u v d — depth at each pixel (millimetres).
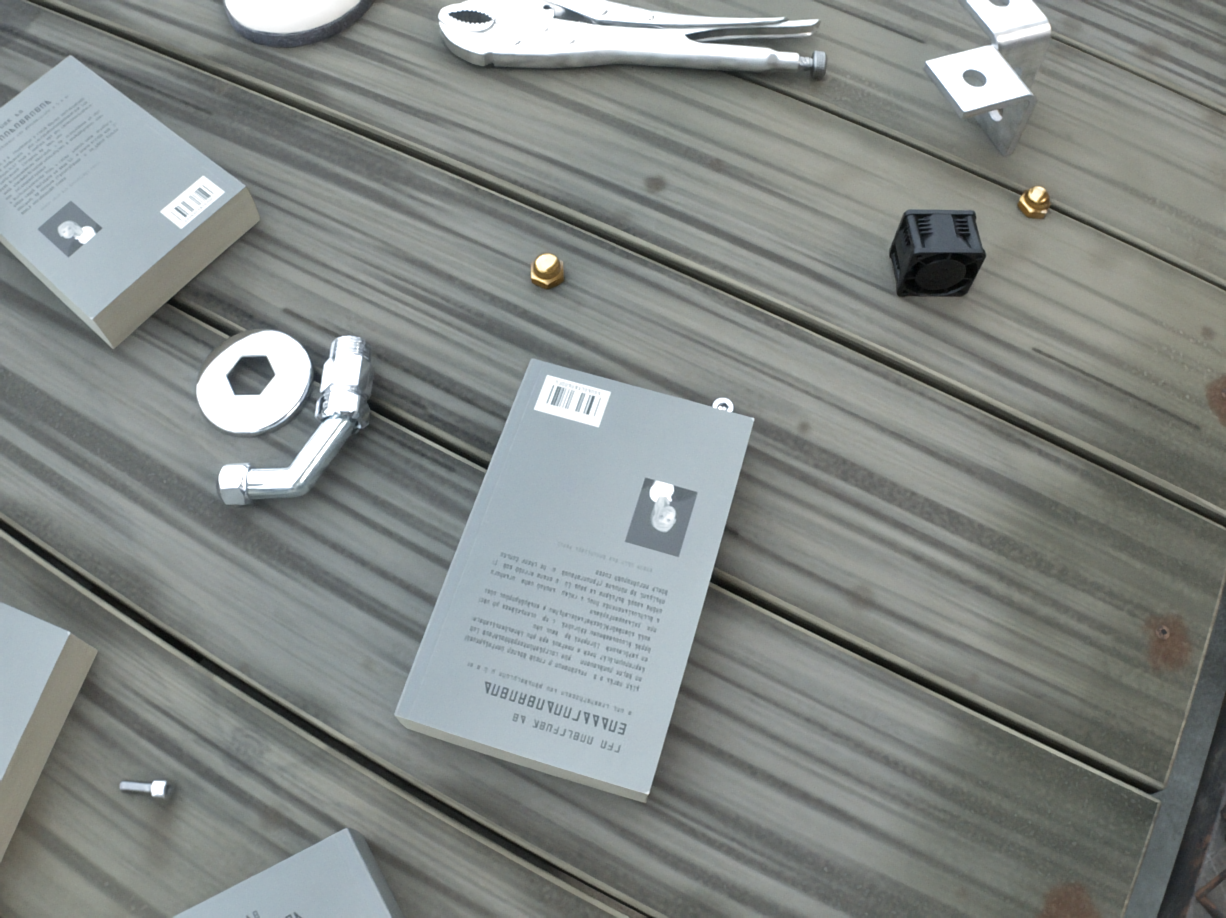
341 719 446
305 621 466
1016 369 535
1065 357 539
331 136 596
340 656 459
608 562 451
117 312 513
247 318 538
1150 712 455
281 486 475
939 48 643
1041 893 418
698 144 597
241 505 478
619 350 535
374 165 586
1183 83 642
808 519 496
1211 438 520
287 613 467
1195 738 891
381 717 447
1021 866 423
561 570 449
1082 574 486
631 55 611
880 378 532
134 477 494
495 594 443
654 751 416
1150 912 821
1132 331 548
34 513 484
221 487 473
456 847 422
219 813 424
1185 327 551
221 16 641
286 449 504
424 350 532
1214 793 436
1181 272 568
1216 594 482
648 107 609
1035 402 526
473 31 613
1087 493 505
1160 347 544
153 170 544
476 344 534
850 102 617
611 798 435
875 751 446
